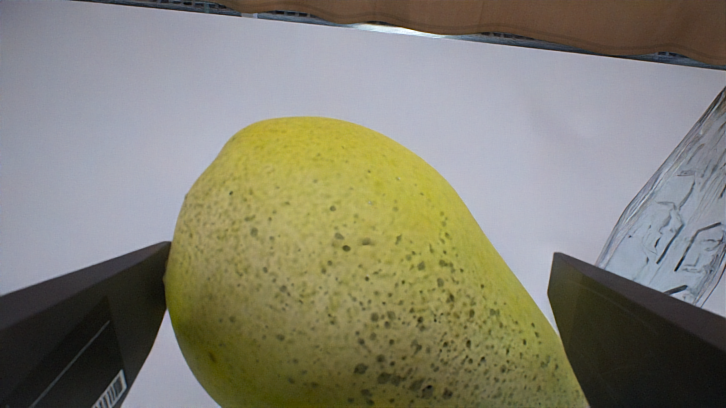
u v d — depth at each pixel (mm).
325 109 464
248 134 102
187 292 92
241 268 87
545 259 353
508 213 384
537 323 111
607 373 91
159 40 532
